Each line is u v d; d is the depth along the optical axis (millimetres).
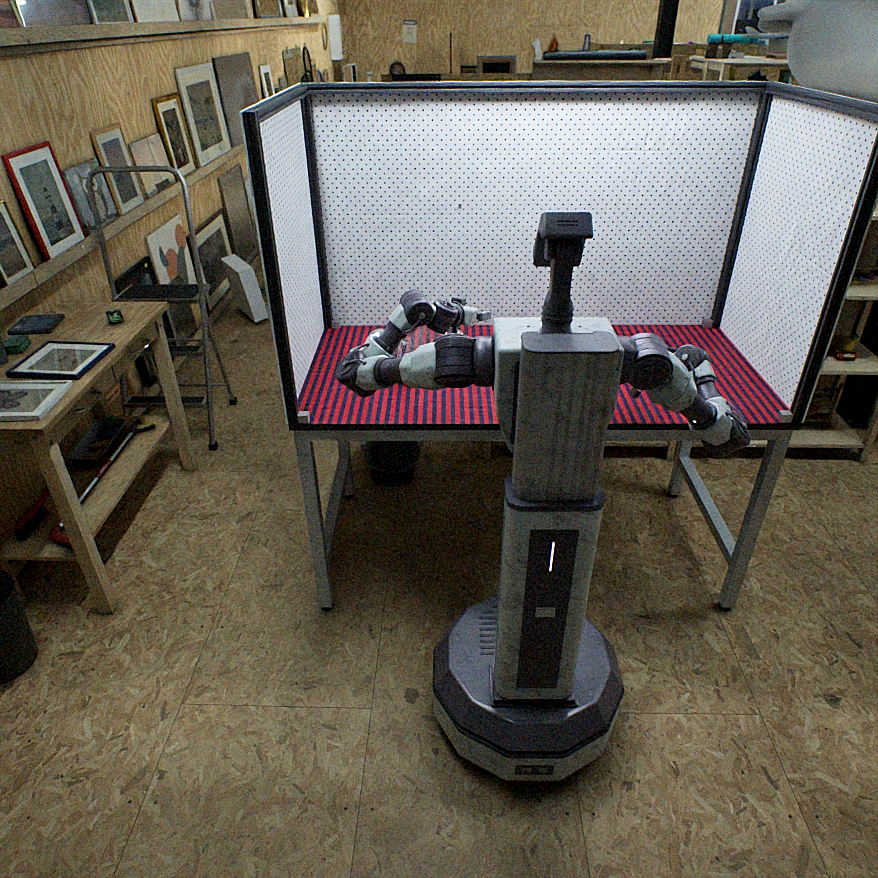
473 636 1931
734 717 1978
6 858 1653
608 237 2317
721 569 2505
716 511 2450
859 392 3322
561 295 1333
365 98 2087
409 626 2287
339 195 2249
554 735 1695
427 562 2552
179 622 2307
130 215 3294
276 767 1859
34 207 2618
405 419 1928
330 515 2449
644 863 1638
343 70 9079
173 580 2479
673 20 6122
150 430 2866
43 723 1976
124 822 1731
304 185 2132
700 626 2274
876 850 1653
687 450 2735
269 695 2058
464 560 2559
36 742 1924
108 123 3229
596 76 4982
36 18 2599
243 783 1820
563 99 2083
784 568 2505
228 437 3312
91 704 2032
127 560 2571
